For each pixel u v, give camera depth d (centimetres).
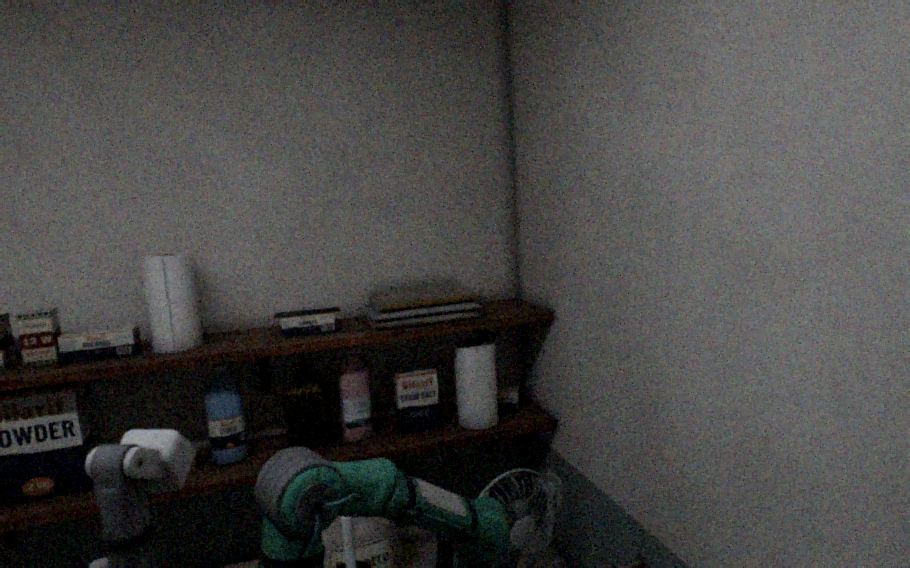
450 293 151.9
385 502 88.2
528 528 134.2
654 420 117.5
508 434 156.2
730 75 89.8
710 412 101.5
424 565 164.6
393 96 159.8
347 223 160.1
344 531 121.1
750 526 95.1
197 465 141.6
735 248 92.3
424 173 164.9
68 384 131.5
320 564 83.0
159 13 140.8
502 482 136.3
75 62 136.9
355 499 85.6
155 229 146.1
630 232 119.1
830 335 77.8
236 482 136.3
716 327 98.1
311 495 78.9
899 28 65.7
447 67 163.3
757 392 90.9
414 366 170.7
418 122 162.7
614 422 132.2
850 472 76.9
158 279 131.7
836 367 77.4
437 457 176.2
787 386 85.3
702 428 103.9
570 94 136.6
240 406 144.6
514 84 166.0
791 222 81.9
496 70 167.6
